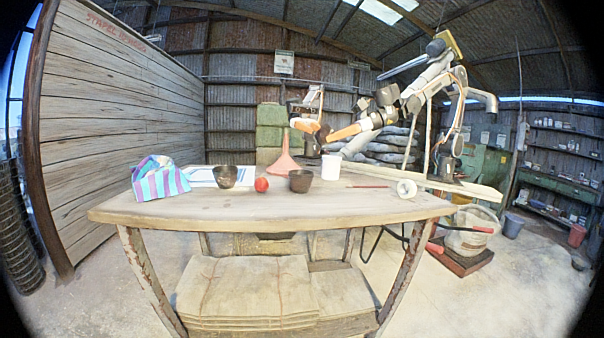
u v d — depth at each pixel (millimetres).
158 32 2765
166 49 2935
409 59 3123
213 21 2984
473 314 628
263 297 569
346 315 622
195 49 2969
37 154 410
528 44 985
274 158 2889
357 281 802
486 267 978
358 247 1425
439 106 4207
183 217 284
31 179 369
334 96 3870
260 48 3334
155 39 2020
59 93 520
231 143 3768
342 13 2495
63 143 631
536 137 1730
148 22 2620
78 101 709
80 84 688
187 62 3132
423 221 438
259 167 770
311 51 3529
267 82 3425
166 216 279
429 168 4133
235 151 3681
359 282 795
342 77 3786
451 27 1747
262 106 2649
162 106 1911
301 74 3629
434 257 1226
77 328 315
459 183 504
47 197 500
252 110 3675
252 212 331
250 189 466
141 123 1543
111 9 2161
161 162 406
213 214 308
